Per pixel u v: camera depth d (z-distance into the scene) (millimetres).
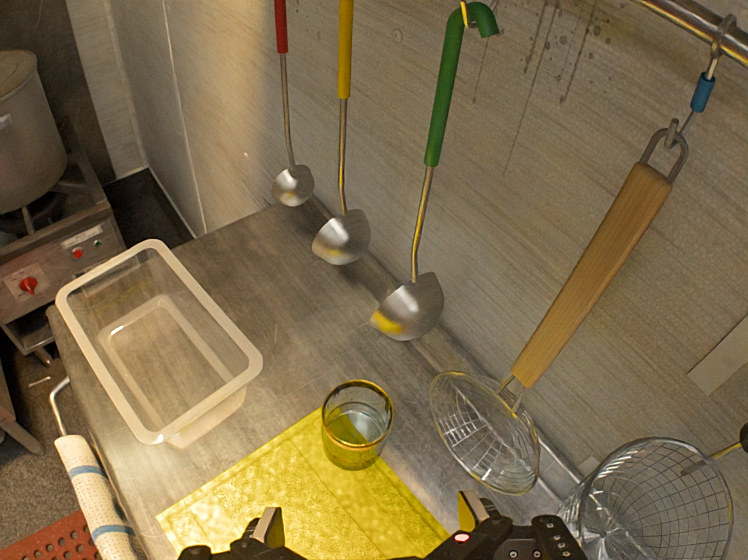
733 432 327
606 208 359
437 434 600
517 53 363
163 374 625
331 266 766
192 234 1801
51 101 1576
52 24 1394
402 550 503
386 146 567
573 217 391
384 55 495
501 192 449
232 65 832
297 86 676
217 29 819
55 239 1224
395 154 560
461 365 610
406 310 491
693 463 337
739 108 239
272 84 737
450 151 482
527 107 380
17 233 1375
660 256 335
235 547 173
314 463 563
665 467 405
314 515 523
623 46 287
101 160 1877
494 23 282
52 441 1395
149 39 1223
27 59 1115
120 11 1388
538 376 372
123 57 1613
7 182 1144
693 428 362
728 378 315
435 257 585
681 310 336
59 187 1307
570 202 387
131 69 1572
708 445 353
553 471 536
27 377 1526
